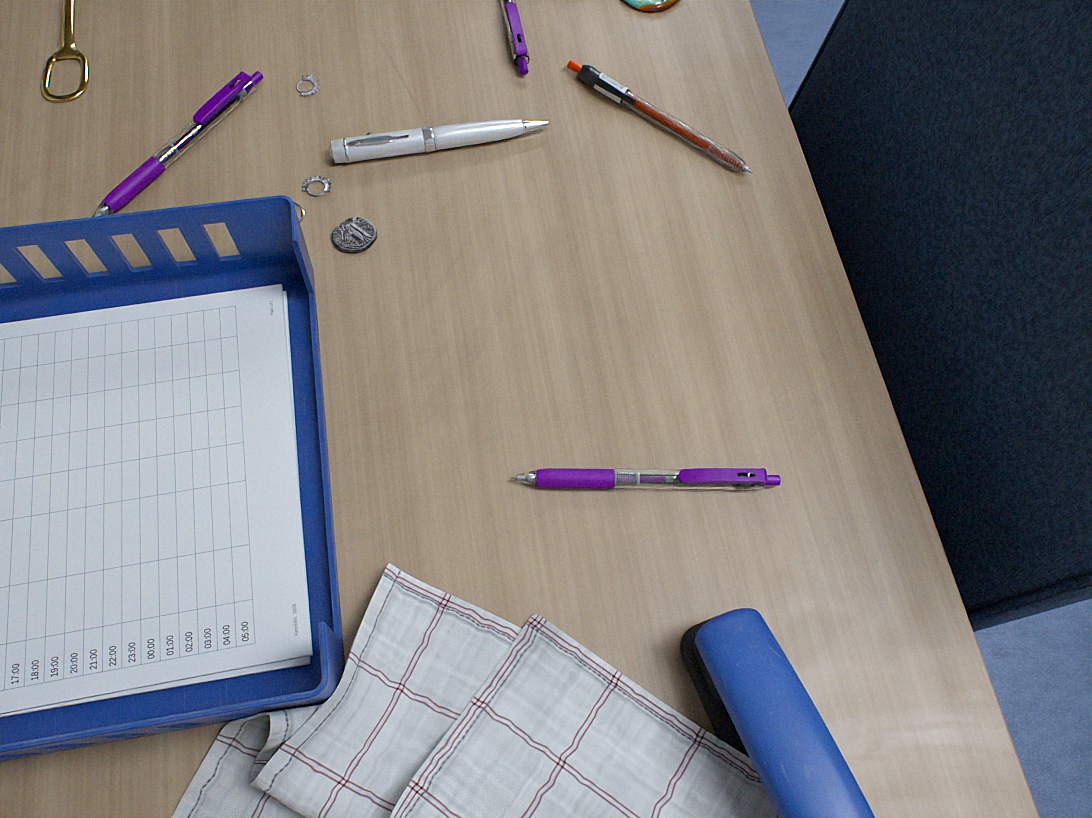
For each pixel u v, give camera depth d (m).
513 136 0.555
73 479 0.453
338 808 0.393
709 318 0.514
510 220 0.536
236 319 0.493
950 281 0.516
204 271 0.503
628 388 0.494
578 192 0.546
